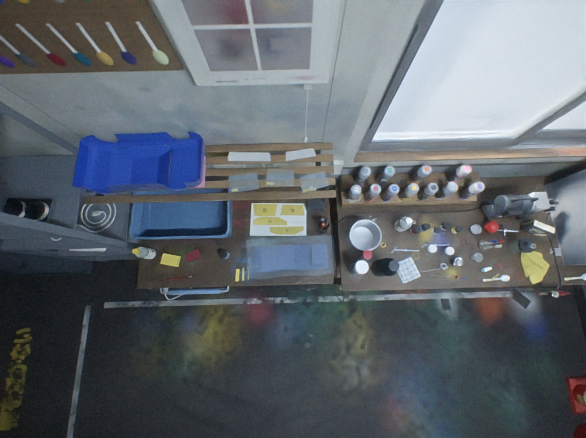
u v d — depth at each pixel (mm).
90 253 1741
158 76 747
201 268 1444
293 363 2015
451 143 1262
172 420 1932
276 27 560
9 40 613
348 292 2130
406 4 569
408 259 1439
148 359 2022
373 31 629
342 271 1440
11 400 1961
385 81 789
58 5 540
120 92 805
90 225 1435
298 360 2020
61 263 2176
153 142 1031
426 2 602
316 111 920
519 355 2028
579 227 1358
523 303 2111
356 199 1478
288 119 961
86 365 2012
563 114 1055
